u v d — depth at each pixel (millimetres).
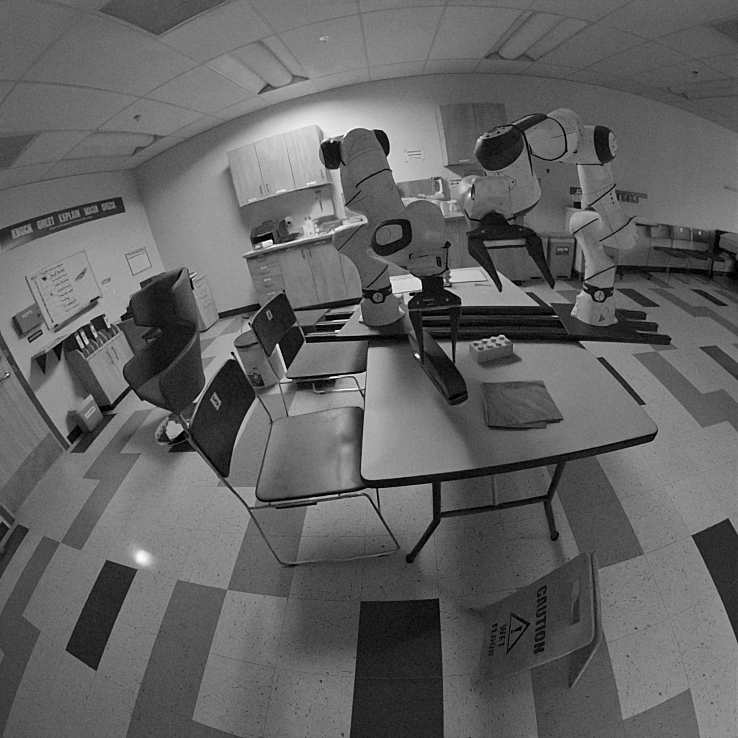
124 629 978
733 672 319
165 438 2195
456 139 2747
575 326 955
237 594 1152
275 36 1356
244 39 1268
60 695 608
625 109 2248
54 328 2284
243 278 4189
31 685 586
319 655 912
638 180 2785
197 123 2606
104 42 682
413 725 657
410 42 1714
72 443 2429
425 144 3059
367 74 2407
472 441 691
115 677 770
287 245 3321
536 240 440
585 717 510
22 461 1801
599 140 506
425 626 951
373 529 1350
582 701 560
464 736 591
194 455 1988
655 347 1988
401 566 1177
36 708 494
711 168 2245
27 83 569
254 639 978
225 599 1133
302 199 3545
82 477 1962
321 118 2935
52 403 2238
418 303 695
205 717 693
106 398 2726
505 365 907
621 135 2489
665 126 2178
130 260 3386
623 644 656
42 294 2095
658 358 1867
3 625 813
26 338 1943
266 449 1237
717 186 2366
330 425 1301
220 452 974
